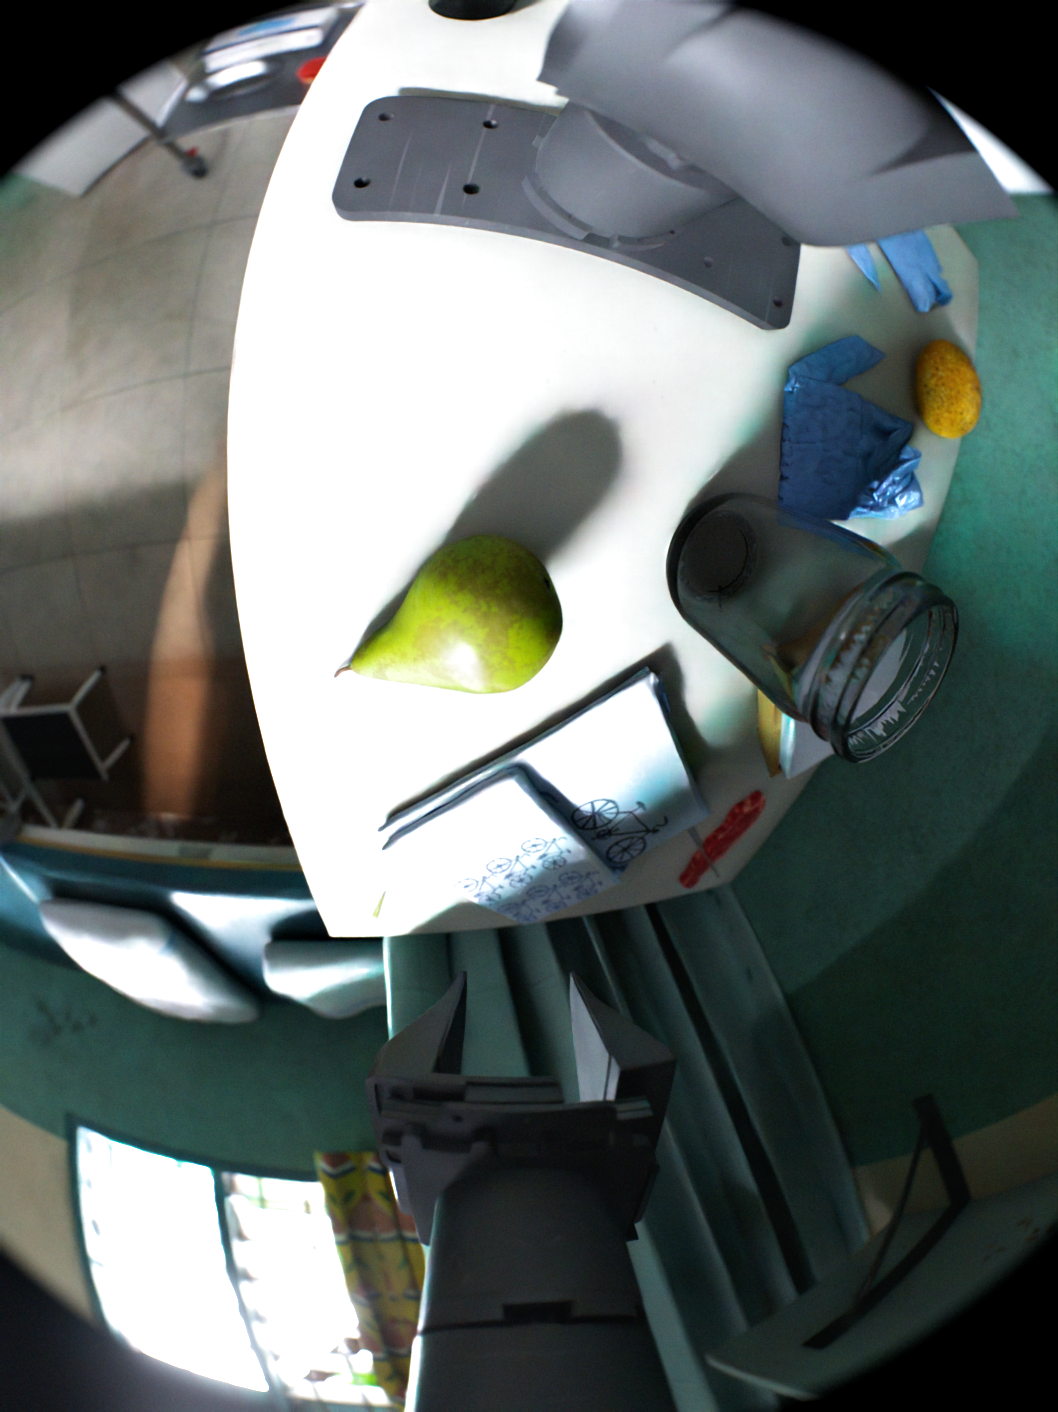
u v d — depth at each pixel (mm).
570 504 172
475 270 103
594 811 296
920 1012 198
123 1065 539
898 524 207
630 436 157
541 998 367
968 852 197
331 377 119
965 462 172
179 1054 648
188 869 524
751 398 150
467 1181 75
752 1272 115
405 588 180
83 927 419
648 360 136
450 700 221
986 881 176
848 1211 137
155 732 1052
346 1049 825
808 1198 166
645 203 62
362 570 170
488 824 264
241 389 110
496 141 56
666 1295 100
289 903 555
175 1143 441
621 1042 119
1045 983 97
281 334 102
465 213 80
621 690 229
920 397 140
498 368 131
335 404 126
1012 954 135
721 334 129
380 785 245
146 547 752
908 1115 157
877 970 257
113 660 880
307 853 269
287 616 173
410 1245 379
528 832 279
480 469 156
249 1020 696
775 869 407
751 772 328
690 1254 158
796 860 380
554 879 326
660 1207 220
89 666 859
